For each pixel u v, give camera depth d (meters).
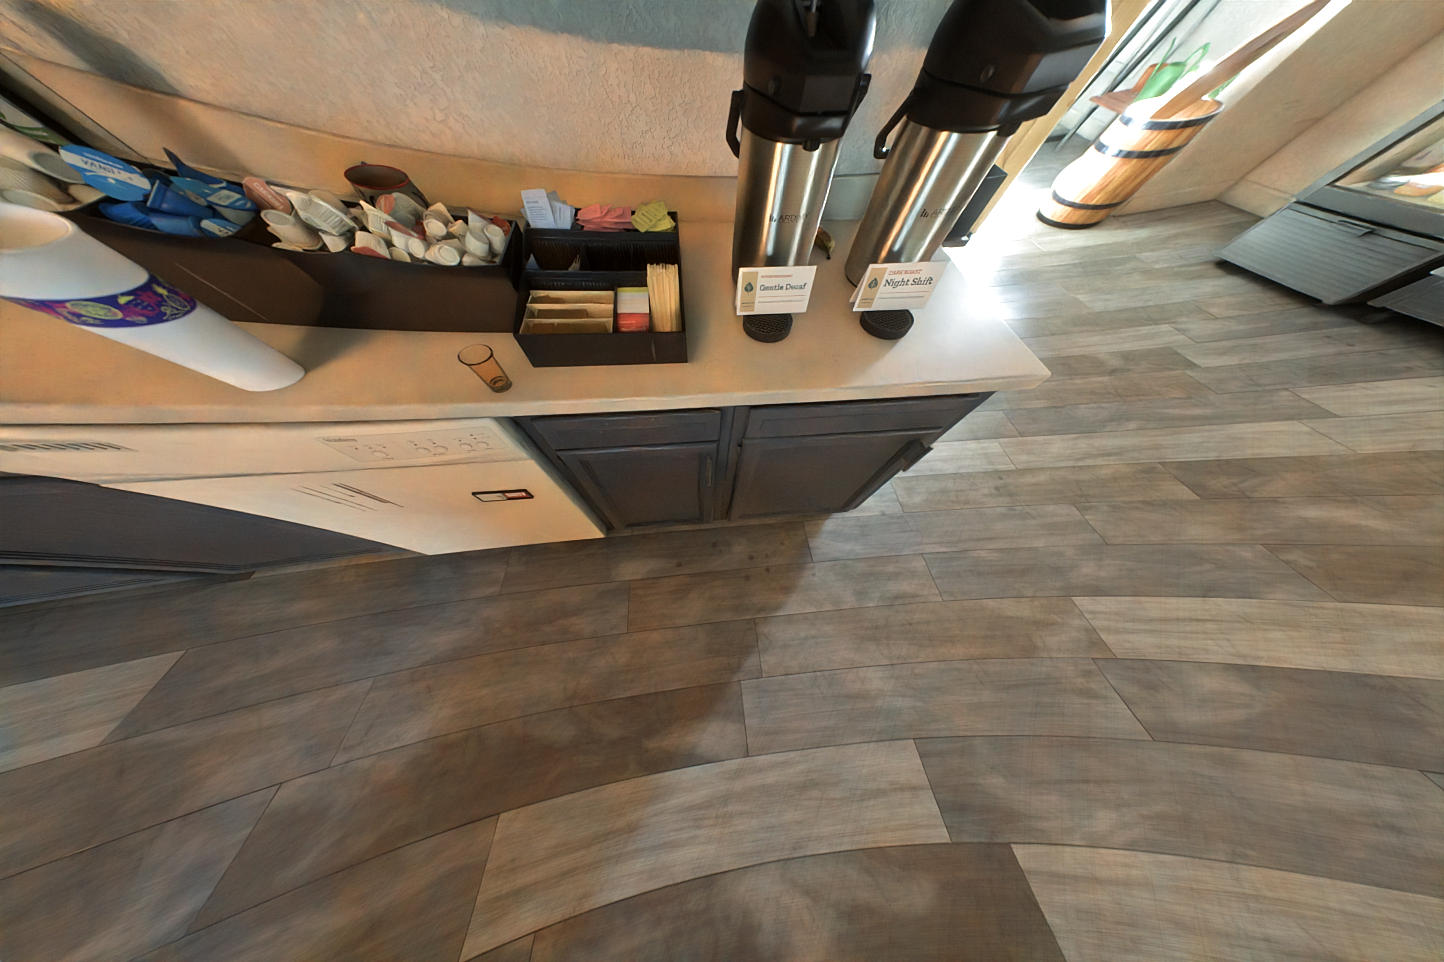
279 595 1.222
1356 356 2.024
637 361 0.604
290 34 0.683
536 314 0.574
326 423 0.557
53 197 0.527
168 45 0.709
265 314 0.594
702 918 0.898
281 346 0.585
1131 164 2.486
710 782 0.998
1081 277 2.447
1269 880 1.037
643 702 1.080
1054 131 3.712
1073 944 0.941
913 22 0.704
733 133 0.586
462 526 0.992
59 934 0.939
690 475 0.905
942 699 1.129
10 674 1.148
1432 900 1.066
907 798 1.012
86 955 0.923
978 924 0.932
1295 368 1.984
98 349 0.559
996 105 0.491
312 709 1.076
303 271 0.539
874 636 1.206
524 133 0.757
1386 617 1.377
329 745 1.038
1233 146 2.649
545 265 0.659
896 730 1.080
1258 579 1.409
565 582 1.252
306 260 0.526
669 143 0.781
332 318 0.600
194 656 1.148
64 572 0.970
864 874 0.943
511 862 0.930
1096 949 0.943
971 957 0.912
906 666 1.167
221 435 0.548
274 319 0.601
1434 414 1.834
